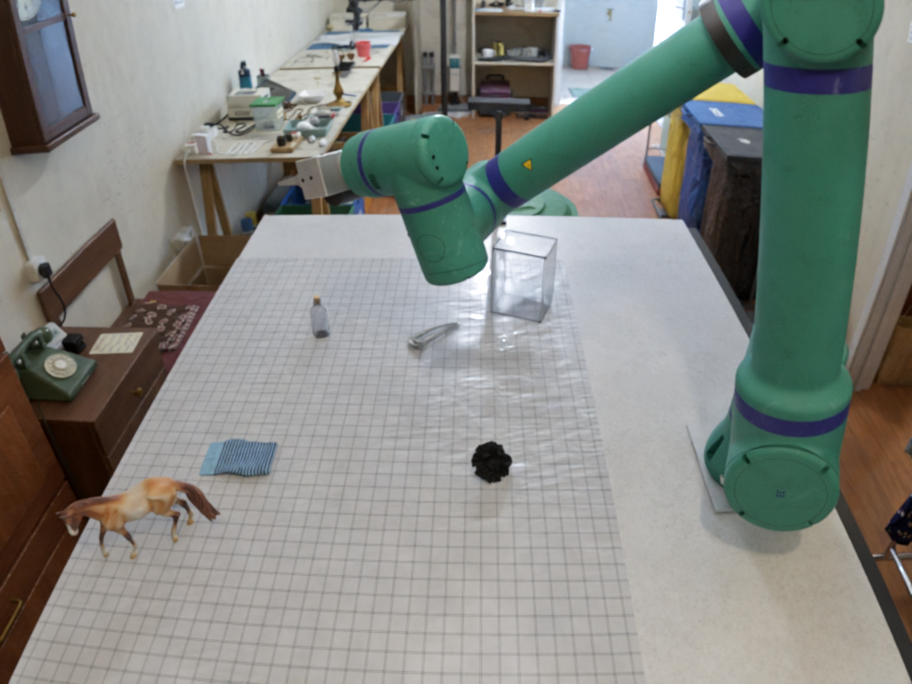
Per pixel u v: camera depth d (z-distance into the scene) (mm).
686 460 1215
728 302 1654
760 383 840
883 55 2317
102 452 1736
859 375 2669
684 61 795
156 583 1005
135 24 2436
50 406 1705
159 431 1288
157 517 1113
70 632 926
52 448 1741
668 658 900
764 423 838
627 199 4295
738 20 731
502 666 899
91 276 2240
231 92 3267
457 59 5625
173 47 2778
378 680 884
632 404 1344
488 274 1766
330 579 1018
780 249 732
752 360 860
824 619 932
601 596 988
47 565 1588
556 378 1413
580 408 1336
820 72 605
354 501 1147
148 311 2361
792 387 807
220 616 961
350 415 1325
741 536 1070
